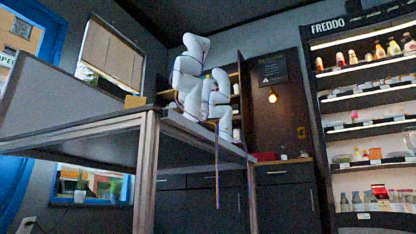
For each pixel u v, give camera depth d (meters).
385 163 1.595
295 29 2.856
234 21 3.155
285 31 2.906
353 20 1.869
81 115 1.948
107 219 2.193
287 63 2.746
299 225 1.844
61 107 1.790
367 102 2.031
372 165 1.703
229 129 1.725
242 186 2.319
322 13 2.767
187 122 1.033
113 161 1.889
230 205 2.128
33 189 1.669
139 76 2.996
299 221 1.853
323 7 2.786
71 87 1.899
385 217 1.357
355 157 1.833
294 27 2.870
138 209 0.782
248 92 2.844
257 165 2.135
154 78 3.254
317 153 2.324
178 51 3.584
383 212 1.367
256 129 2.655
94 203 2.161
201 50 1.416
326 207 2.141
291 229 1.859
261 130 2.626
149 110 0.897
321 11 2.781
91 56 2.357
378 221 1.365
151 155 0.842
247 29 3.162
